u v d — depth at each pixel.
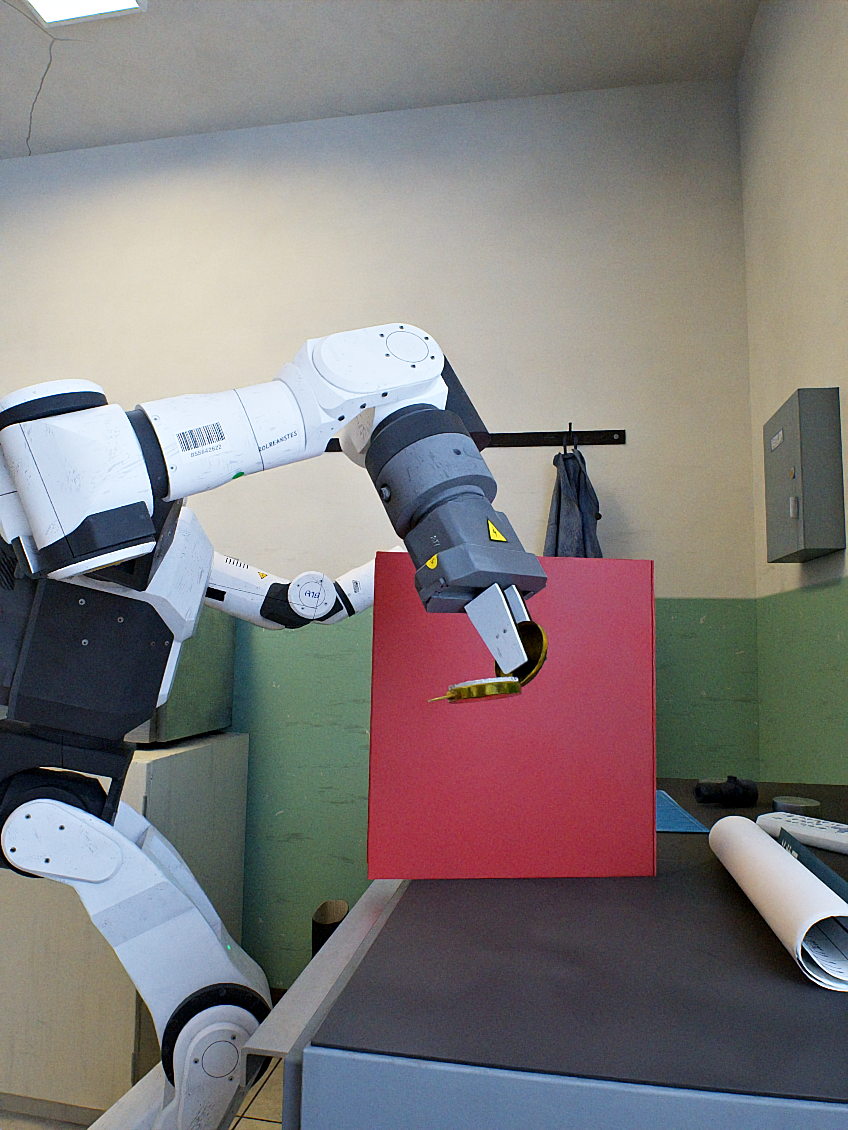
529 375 2.082
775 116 1.705
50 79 2.125
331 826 2.046
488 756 0.719
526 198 2.140
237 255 2.289
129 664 0.887
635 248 2.066
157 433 0.499
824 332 1.411
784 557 1.457
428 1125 0.389
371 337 0.576
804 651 1.532
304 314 2.226
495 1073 0.387
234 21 1.918
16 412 0.490
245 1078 0.433
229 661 2.081
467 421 0.613
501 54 2.016
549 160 2.140
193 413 0.514
